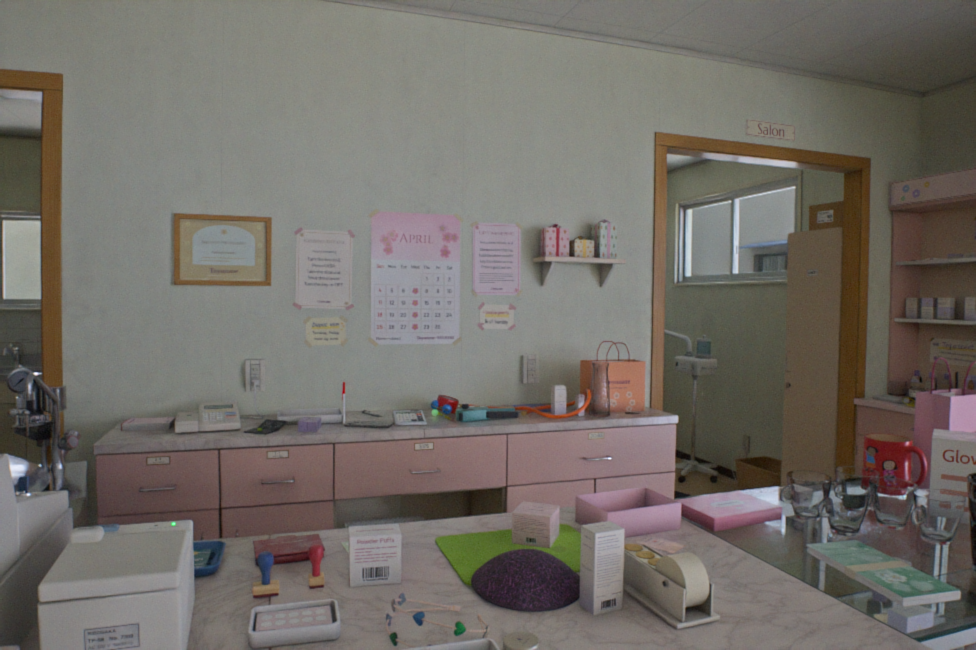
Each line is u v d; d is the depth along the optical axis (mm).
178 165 2319
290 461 2076
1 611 686
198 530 1995
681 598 826
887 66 3087
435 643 784
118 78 2245
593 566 859
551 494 2370
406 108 2572
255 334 2425
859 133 3317
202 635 789
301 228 2460
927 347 3429
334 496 2126
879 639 788
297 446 2082
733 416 4954
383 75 2539
